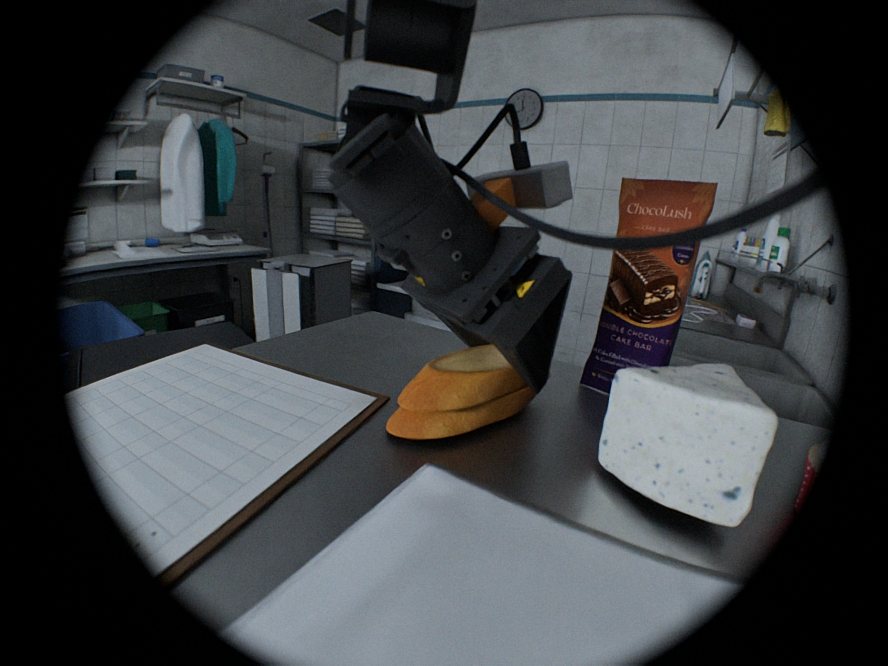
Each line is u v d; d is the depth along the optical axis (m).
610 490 0.200
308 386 0.285
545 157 2.489
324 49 2.946
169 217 2.226
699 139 1.976
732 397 0.160
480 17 2.303
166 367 0.286
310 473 0.195
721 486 0.156
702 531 0.168
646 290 0.282
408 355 0.376
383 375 0.325
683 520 0.177
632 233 0.283
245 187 2.801
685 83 1.936
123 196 1.956
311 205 3.427
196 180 2.005
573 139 2.365
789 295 1.063
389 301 3.041
